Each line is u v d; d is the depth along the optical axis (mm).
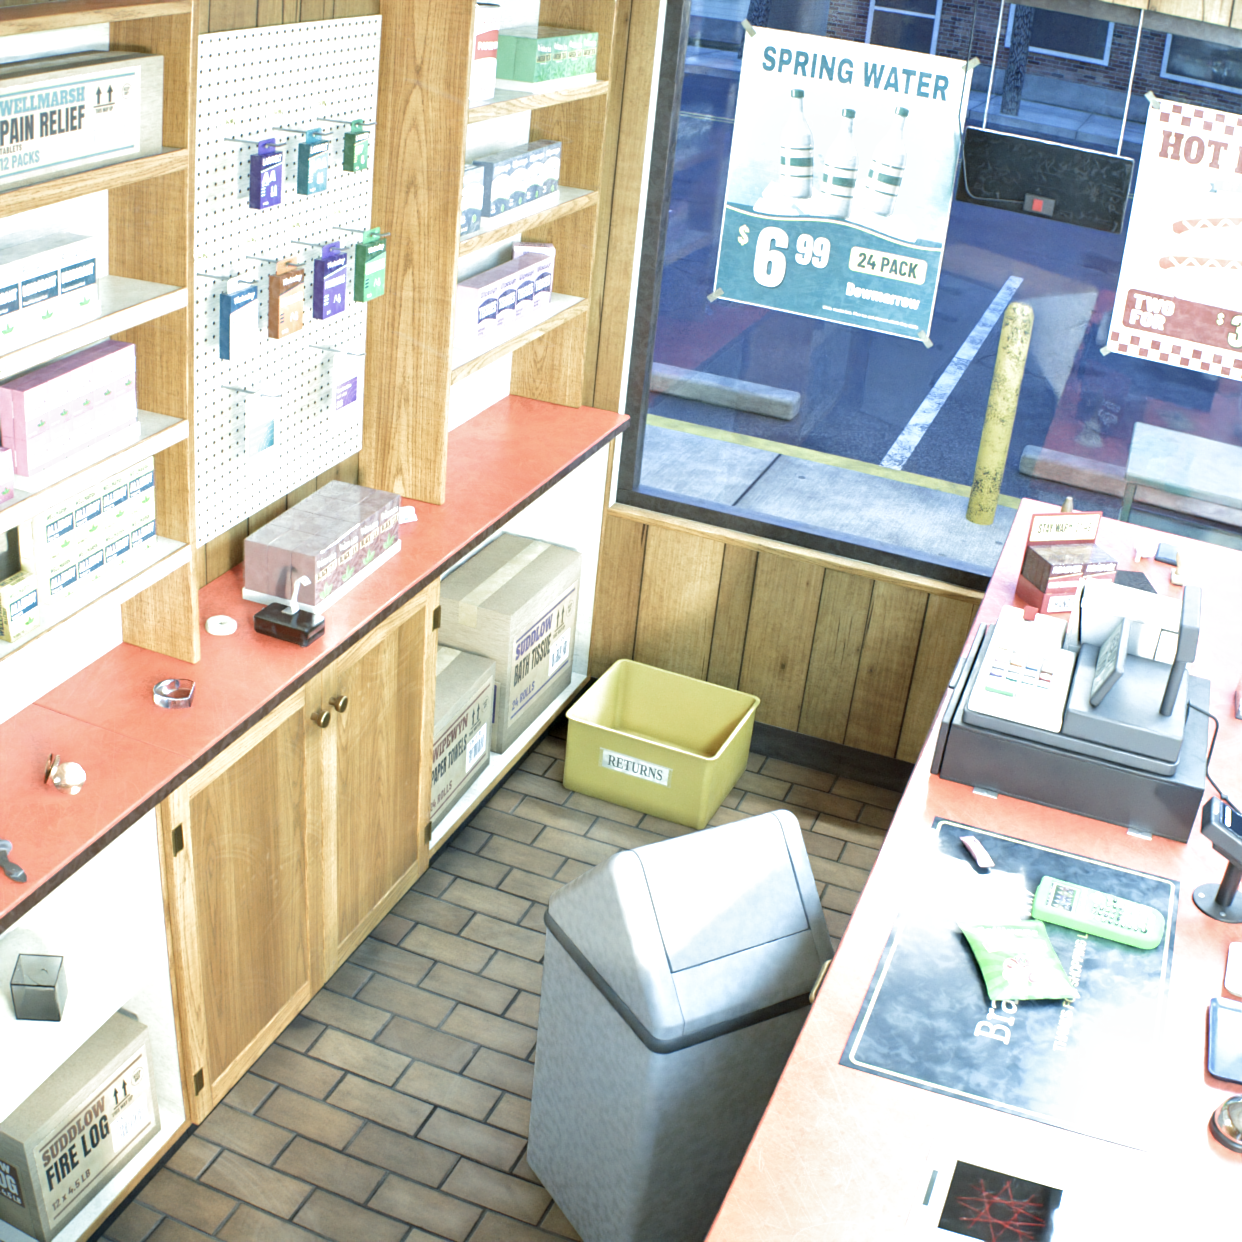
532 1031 3148
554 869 3673
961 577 3863
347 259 3013
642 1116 2341
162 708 2446
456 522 3228
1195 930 2119
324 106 2766
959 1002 1940
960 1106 1765
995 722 2375
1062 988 1960
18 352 1946
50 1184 2310
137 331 2346
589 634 4244
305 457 3067
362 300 2921
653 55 3556
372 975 3255
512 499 3369
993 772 2403
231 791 2516
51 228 2161
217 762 2441
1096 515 3098
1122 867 2250
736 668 4162
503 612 3717
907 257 3605
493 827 3806
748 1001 2316
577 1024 2487
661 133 3677
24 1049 2245
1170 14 3117
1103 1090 1800
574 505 4097
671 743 4237
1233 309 3357
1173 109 3224
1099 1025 1913
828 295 3718
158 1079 2629
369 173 2998
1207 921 2140
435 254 3057
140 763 2296
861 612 3958
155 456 2433
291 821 2754
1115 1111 1767
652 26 3526
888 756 4098
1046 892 2142
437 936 3400
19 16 1783
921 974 1987
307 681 2630
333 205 2902
